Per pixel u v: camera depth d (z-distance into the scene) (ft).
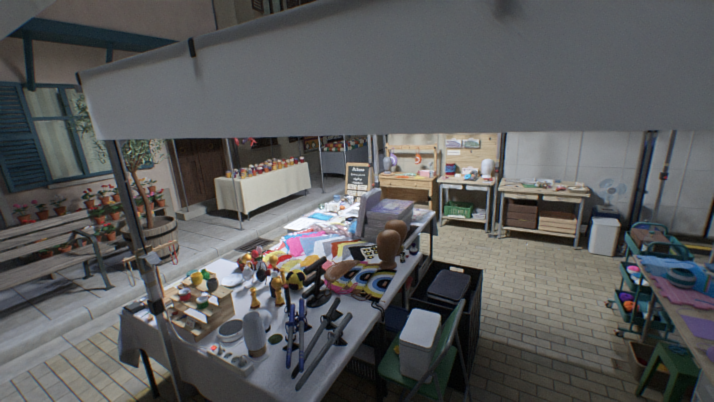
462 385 6.623
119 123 3.483
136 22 14.558
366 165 17.844
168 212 18.295
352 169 18.349
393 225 7.695
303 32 1.952
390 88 1.764
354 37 1.791
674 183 12.237
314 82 2.017
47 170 13.515
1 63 12.169
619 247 12.559
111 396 7.179
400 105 1.759
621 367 7.058
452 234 14.904
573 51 1.302
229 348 5.034
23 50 12.659
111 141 4.275
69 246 12.780
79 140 14.709
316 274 6.058
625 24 1.198
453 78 1.573
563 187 12.879
